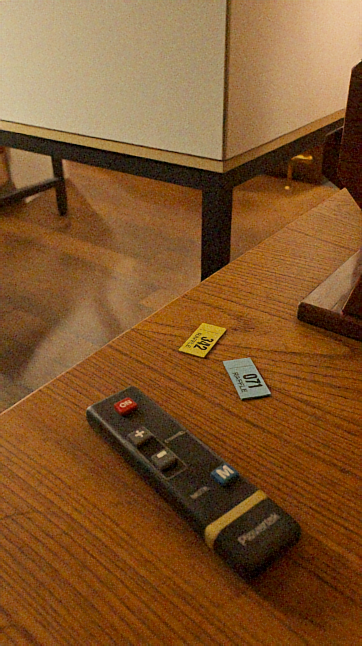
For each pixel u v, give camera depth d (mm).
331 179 1041
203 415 418
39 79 1193
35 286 2512
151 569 310
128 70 1045
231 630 281
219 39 910
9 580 306
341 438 395
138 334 514
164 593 298
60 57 1131
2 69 1248
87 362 478
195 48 943
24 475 370
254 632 280
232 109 974
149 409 399
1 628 283
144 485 361
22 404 432
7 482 365
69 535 330
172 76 993
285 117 1142
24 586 303
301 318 526
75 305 2361
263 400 432
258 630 280
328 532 329
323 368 466
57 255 2789
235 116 988
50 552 320
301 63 1127
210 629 281
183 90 992
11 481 366
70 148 1250
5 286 2516
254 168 1135
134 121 1088
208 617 287
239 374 458
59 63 1139
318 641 275
